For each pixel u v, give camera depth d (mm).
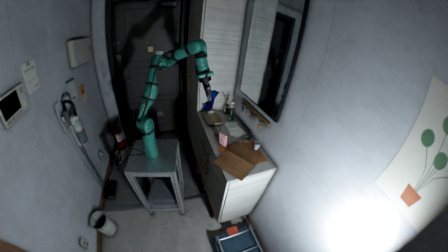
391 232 229
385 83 300
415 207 169
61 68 728
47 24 402
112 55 1396
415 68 182
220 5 912
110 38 1274
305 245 655
